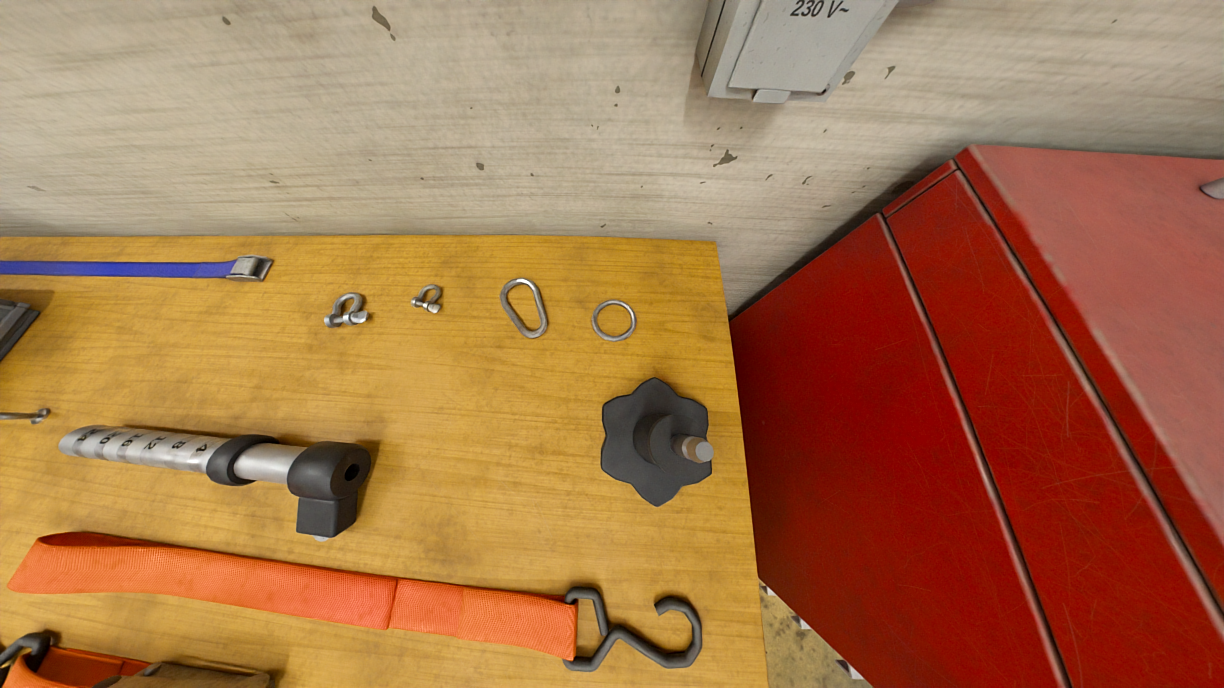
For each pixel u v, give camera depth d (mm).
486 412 263
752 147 210
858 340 255
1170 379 113
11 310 302
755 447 418
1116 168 162
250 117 201
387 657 197
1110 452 117
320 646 200
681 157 224
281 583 212
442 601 208
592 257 321
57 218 330
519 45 157
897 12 130
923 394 198
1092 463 122
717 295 299
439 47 159
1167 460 104
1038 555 137
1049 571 132
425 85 179
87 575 205
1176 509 101
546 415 260
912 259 209
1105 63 138
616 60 162
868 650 222
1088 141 178
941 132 184
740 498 230
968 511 167
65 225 345
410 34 153
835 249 285
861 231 254
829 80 121
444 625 202
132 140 220
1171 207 149
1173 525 102
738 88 128
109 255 353
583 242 329
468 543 224
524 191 270
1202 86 142
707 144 211
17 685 177
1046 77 147
